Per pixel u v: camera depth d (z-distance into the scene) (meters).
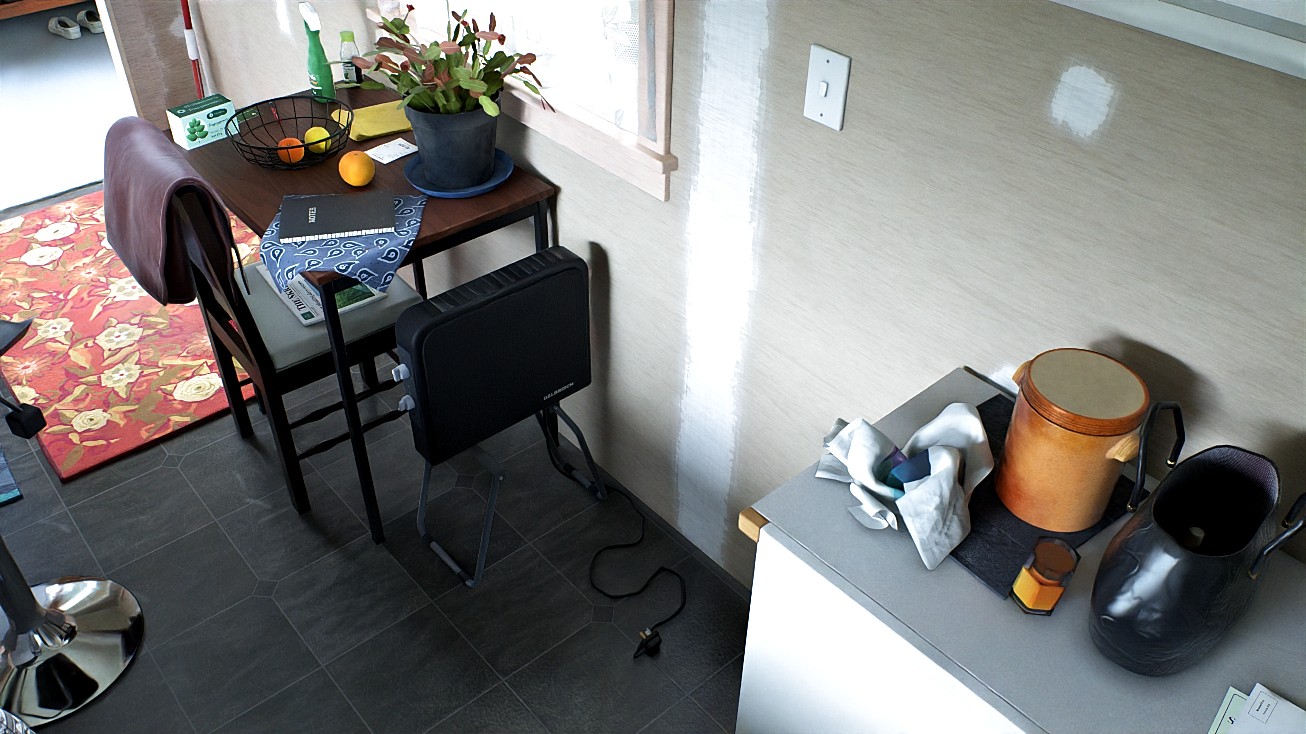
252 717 2.003
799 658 1.363
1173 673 1.090
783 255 1.759
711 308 1.974
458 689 2.064
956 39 1.337
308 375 2.267
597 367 2.398
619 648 2.151
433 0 2.440
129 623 2.157
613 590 2.273
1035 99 1.285
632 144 1.906
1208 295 1.214
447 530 2.406
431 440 2.060
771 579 1.338
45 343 2.942
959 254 1.473
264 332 2.234
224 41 3.452
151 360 2.886
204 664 2.098
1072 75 1.235
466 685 2.072
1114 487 1.241
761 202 1.748
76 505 2.446
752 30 1.605
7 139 4.011
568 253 2.104
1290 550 1.260
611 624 2.200
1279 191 1.105
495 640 2.161
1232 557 1.004
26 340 2.952
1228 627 1.056
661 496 2.411
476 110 2.056
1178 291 1.241
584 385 2.302
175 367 2.863
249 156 2.290
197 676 2.075
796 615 1.327
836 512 1.296
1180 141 1.167
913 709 1.215
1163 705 1.077
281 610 2.212
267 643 2.143
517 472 2.565
